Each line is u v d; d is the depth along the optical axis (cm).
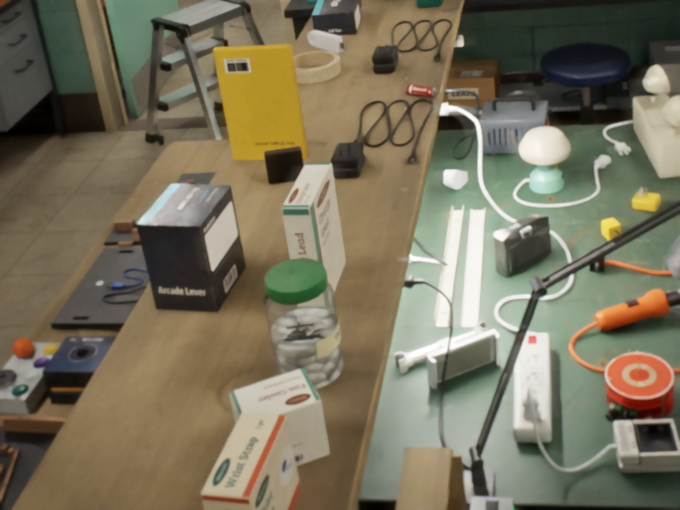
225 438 94.0
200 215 110.7
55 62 470.0
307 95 167.0
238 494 76.4
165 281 112.7
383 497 144.9
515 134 234.0
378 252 120.4
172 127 475.5
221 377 102.3
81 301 197.2
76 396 171.0
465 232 208.1
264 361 103.8
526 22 428.3
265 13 618.9
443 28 189.1
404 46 182.8
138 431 96.3
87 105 476.5
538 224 193.0
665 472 143.2
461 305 185.1
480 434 142.5
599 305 180.4
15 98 436.0
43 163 455.6
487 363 169.3
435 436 155.0
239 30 594.9
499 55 435.9
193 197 114.7
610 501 139.5
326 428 93.7
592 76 361.1
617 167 225.8
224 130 466.0
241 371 102.8
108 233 224.9
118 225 222.8
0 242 393.1
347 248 122.0
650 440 146.9
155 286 113.4
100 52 469.1
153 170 251.5
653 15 418.9
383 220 127.1
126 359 106.8
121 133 476.4
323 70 171.1
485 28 432.1
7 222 407.6
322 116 158.6
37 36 456.9
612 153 232.1
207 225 110.4
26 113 477.1
